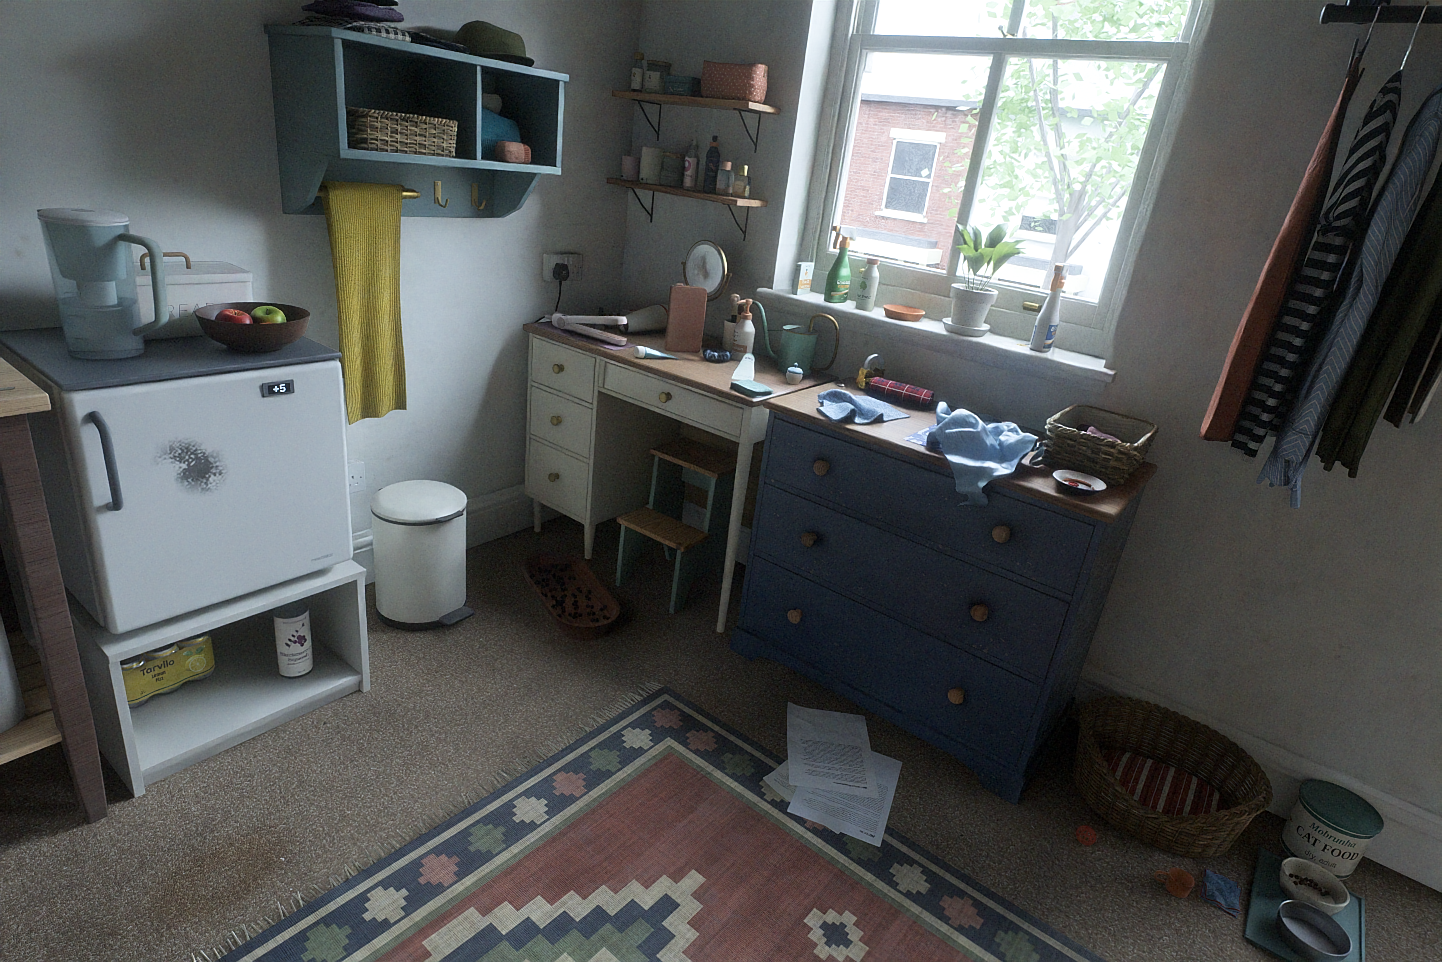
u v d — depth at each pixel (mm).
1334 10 1333
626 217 2805
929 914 1562
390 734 1845
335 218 1908
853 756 1960
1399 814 1794
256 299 1928
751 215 2492
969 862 1700
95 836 1507
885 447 1863
